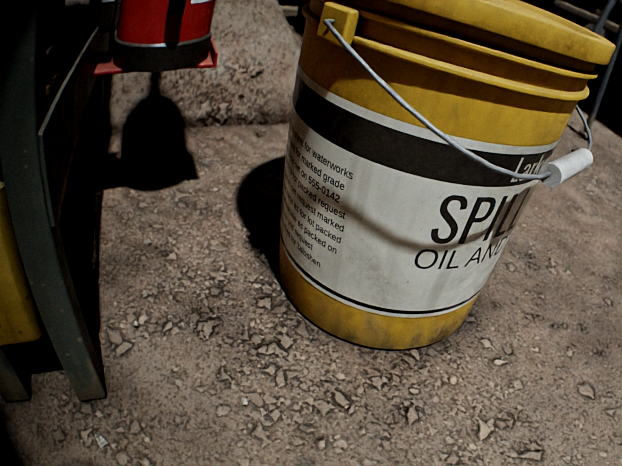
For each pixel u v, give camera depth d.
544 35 0.304
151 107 0.681
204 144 0.717
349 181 0.382
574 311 0.684
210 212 0.583
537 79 0.341
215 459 0.324
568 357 0.595
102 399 0.307
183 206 0.571
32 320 0.225
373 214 0.394
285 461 0.354
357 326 0.477
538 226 0.864
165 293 0.443
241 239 0.564
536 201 0.949
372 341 0.491
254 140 0.783
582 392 0.549
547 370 0.563
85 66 0.296
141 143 0.652
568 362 0.587
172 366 0.378
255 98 0.823
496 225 0.444
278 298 0.510
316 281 0.458
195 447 0.324
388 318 0.470
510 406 0.497
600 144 1.496
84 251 0.426
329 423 0.405
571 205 0.994
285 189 0.457
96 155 0.515
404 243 0.411
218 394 0.379
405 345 0.507
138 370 0.354
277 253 0.570
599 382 0.572
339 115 0.356
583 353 0.611
